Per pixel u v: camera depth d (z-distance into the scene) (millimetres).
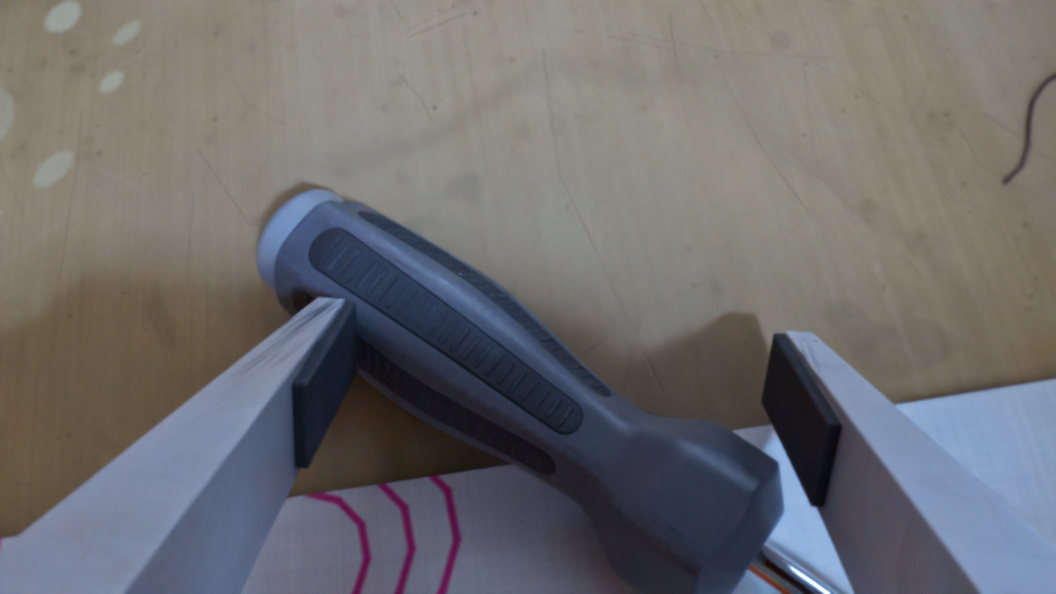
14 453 178
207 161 197
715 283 166
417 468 162
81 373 182
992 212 162
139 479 87
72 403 180
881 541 100
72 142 206
